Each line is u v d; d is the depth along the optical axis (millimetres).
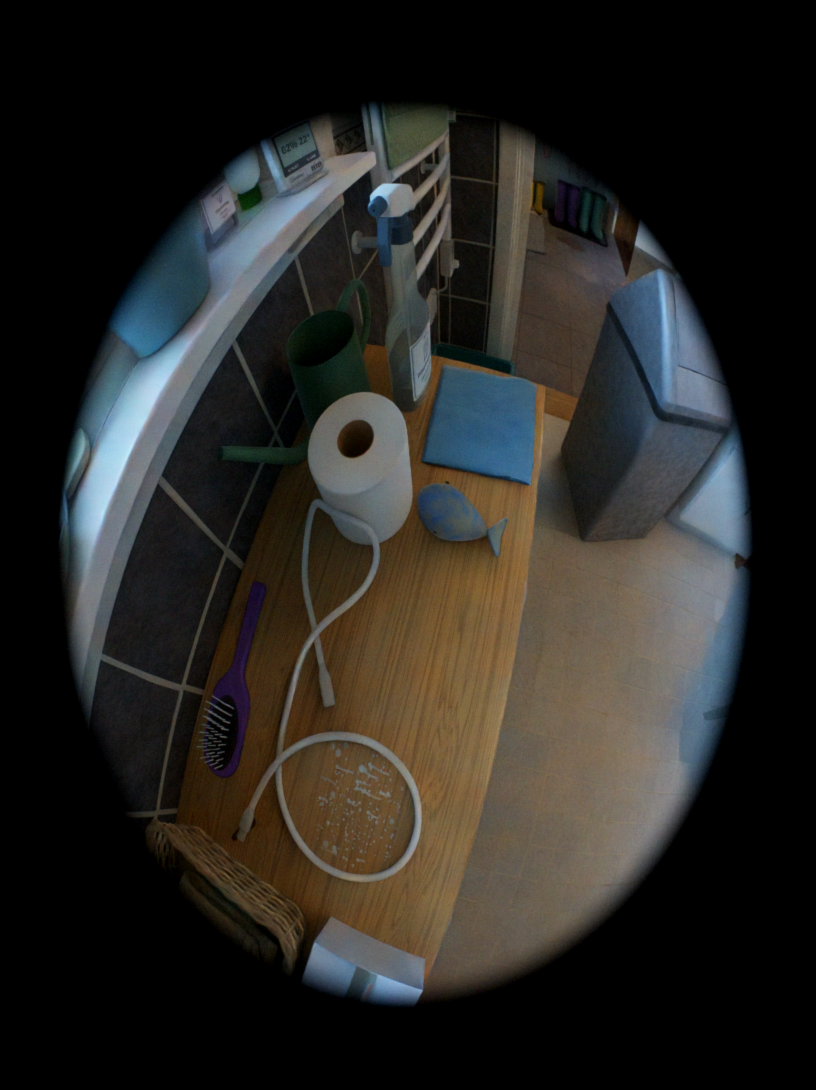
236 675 368
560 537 1193
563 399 1403
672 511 1108
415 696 356
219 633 402
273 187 300
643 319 600
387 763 335
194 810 322
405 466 360
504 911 791
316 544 427
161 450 250
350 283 398
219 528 371
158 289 151
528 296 1696
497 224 840
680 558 1103
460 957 744
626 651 1024
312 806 323
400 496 377
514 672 1056
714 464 791
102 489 148
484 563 398
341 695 363
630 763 893
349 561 415
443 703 350
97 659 198
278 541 435
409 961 241
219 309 195
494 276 998
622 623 1059
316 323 405
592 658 1036
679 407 581
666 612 1044
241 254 221
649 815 808
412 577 401
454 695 352
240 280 205
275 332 386
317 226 378
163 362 180
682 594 1054
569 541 1184
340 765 337
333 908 281
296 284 396
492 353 1265
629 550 1145
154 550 274
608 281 1772
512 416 456
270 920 218
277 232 226
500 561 396
